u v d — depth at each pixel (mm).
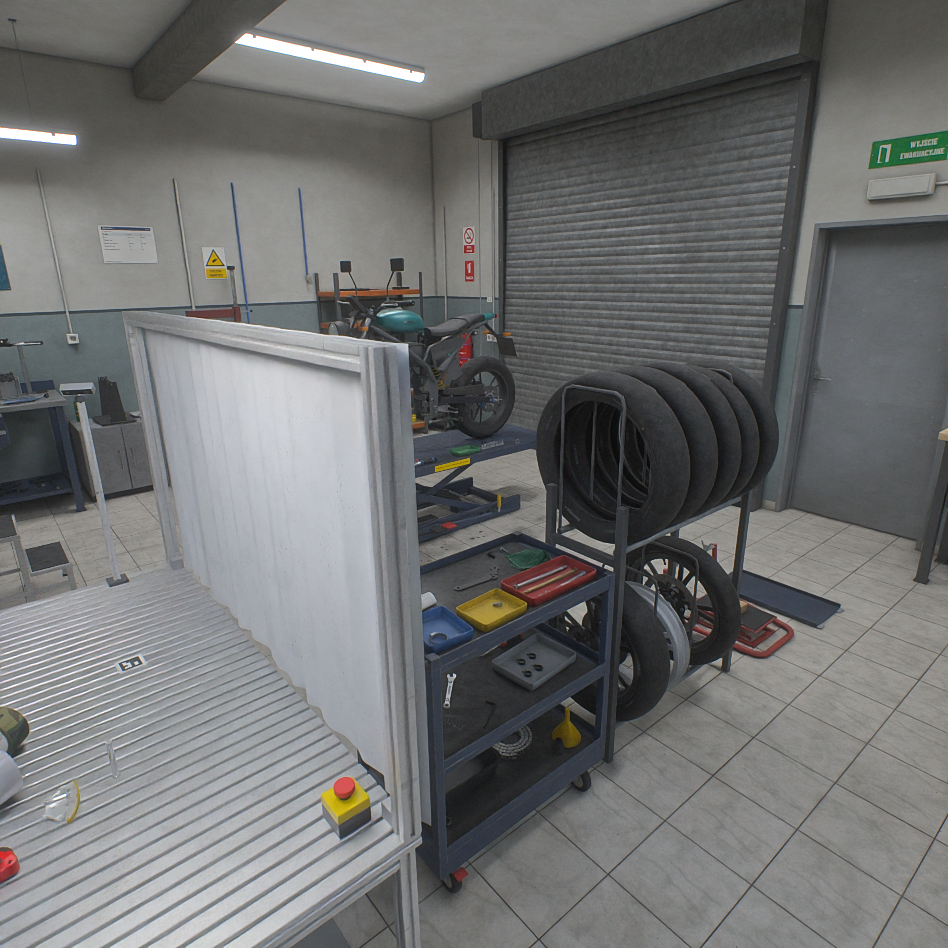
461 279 6991
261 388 1338
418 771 1105
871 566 3816
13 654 1715
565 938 1709
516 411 6591
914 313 3907
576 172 5445
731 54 4000
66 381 5219
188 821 1179
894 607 3350
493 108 5687
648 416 1920
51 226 4925
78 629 1834
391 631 992
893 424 4120
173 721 1445
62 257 5014
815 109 3962
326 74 5231
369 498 1054
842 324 4236
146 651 1720
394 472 929
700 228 4665
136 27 4196
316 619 1349
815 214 4084
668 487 1930
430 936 1720
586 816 2092
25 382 4868
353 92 5753
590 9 4025
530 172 5862
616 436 2568
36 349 5039
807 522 4495
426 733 1099
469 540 4282
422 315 6800
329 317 6598
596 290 5513
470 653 1608
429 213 7096
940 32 3422
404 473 968
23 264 4866
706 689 2717
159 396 2046
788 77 4026
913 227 3822
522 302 6236
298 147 6006
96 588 2076
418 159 6856
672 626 2425
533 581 1952
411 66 5029
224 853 1112
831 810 2100
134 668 1645
